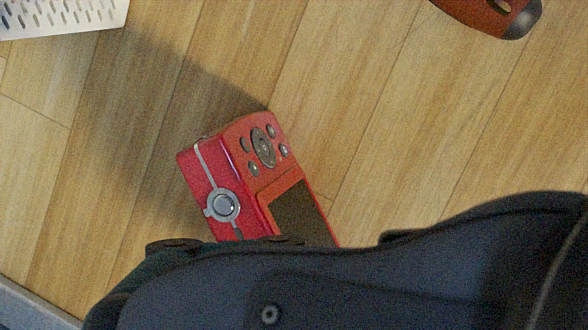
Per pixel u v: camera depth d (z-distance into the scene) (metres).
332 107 0.313
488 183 0.299
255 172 0.282
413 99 0.301
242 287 0.120
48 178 0.366
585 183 0.287
